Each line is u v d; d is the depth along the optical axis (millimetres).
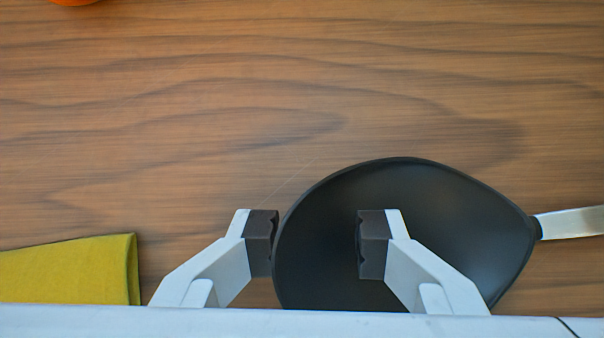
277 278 90
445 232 127
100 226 134
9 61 154
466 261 123
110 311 62
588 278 123
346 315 59
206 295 73
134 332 57
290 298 91
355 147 138
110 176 139
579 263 124
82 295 116
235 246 90
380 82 144
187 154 140
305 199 99
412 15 151
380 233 92
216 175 137
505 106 139
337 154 137
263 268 99
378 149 137
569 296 122
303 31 151
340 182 110
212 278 84
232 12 155
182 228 133
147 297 127
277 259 92
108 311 62
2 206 138
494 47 146
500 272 117
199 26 154
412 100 142
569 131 136
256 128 141
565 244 126
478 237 124
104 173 139
